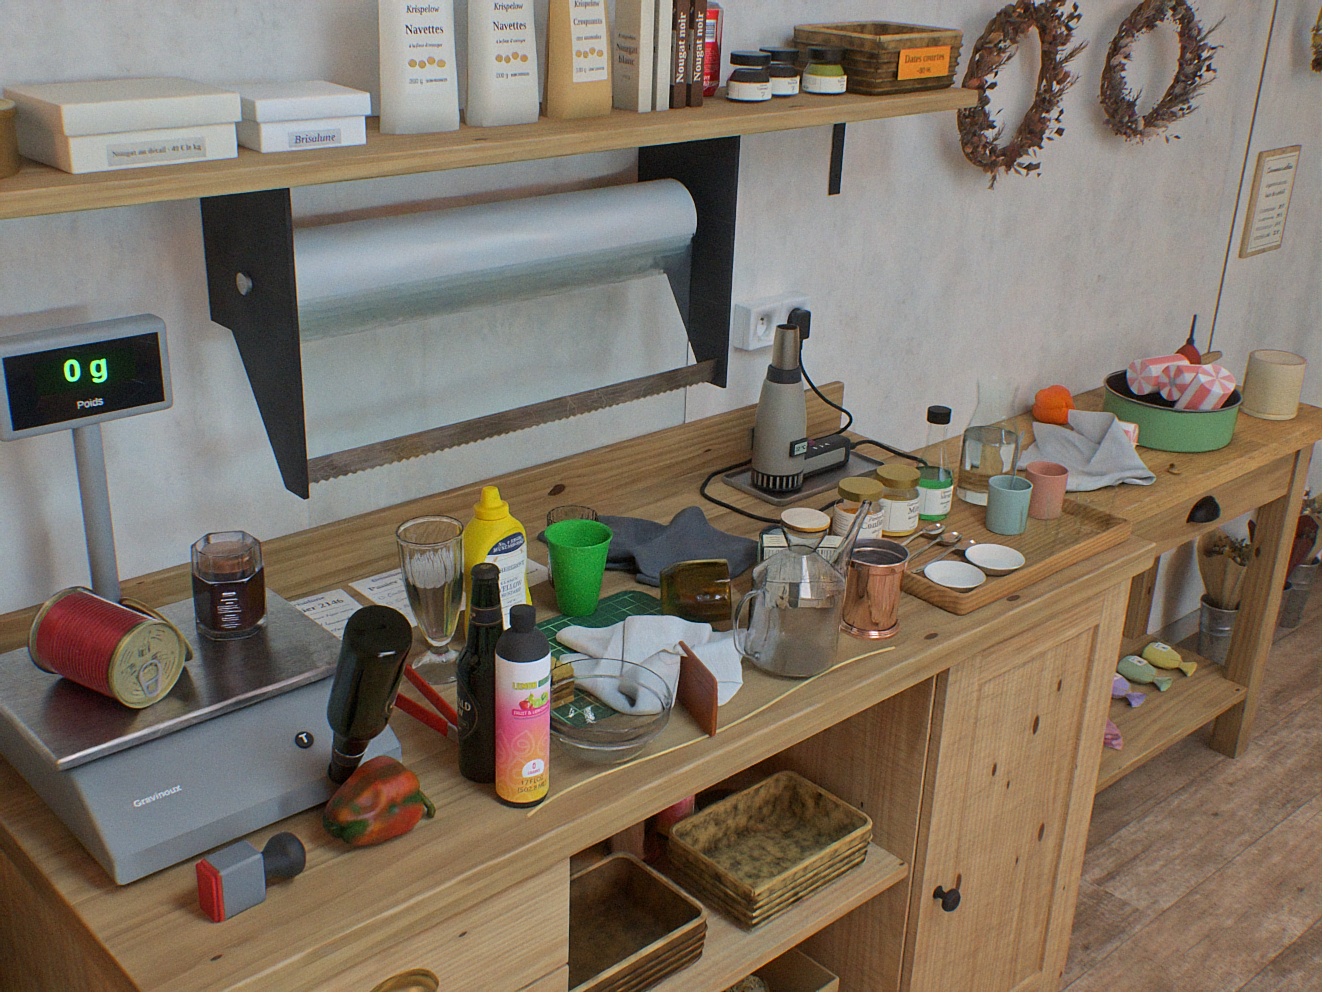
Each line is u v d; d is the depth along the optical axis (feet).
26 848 4.594
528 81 5.728
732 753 5.270
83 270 5.243
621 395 6.390
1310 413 9.882
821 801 6.822
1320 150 11.414
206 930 4.268
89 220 5.203
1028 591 6.496
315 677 4.968
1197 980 8.624
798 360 7.771
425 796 4.781
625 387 6.391
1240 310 11.365
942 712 6.359
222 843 4.576
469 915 4.726
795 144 7.485
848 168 7.814
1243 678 10.596
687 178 6.591
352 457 5.546
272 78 5.494
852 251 8.048
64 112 4.457
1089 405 9.881
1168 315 10.635
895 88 6.879
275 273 5.149
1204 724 11.256
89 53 5.031
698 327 6.769
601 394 6.308
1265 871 9.603
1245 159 10.394
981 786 6.837
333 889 4.453
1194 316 10.202
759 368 7.833
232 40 5.348
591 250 6.163
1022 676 6.774
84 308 5.288
